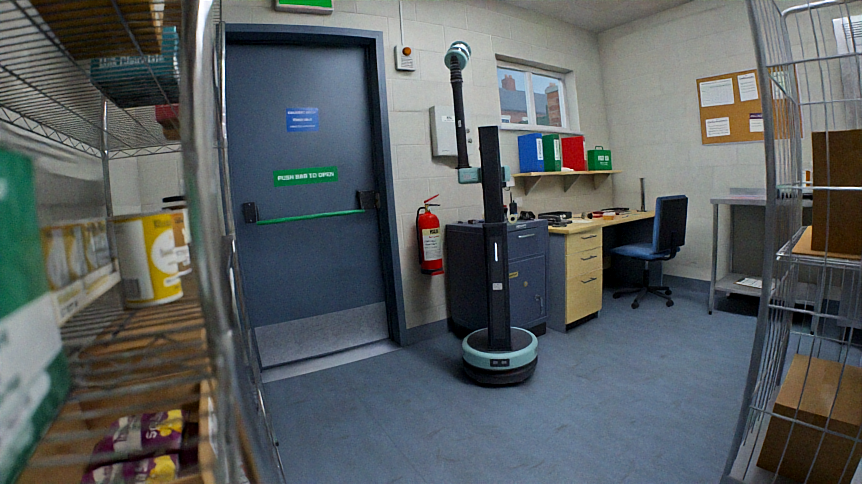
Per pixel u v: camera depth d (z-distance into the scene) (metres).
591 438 1.346
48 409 0.131
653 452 1.178
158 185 1.702
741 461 0.828
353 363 2.287
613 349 2.115
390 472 1.281
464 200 2.689
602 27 3.233
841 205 0.589
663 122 2.982
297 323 2.292
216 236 0.260
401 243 2.464
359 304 2.501
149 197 1.681
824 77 1.693
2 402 0.092
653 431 1.300
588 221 2.682
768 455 0.754
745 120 2.308
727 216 2.580
